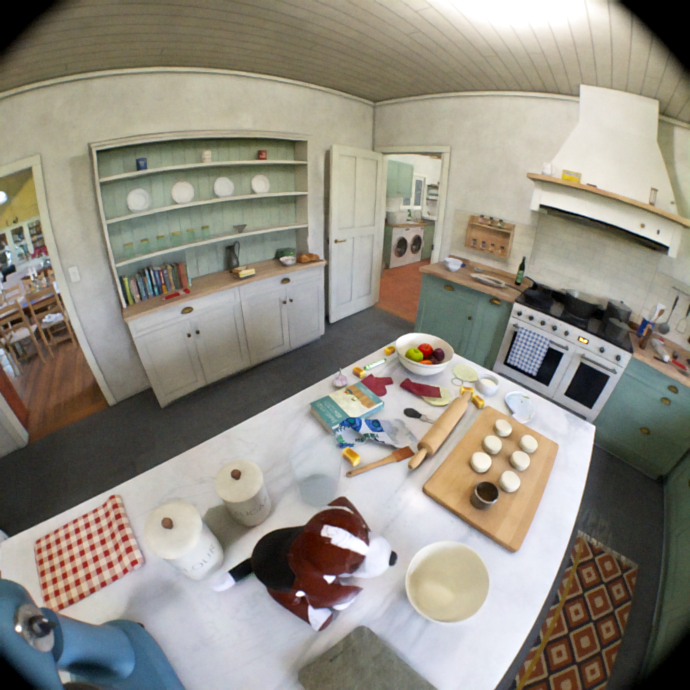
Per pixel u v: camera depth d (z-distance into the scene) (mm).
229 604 422
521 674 616
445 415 837
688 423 1035
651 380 1253
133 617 348
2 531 868
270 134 1893
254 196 2099
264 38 1130
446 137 2252
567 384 1770
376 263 3617
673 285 1227
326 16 925
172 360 2004
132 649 272
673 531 815
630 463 1500
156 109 1392
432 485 664
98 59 804
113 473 1540
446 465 715
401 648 356
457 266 2351
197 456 746
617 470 1492
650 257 1324
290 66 1613
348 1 778
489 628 363
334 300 3335
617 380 1439
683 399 1059
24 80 572
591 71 801
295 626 398
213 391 2359
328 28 1059
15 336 2302
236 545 539
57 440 1672
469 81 1611
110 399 2075
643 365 1282
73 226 1391
